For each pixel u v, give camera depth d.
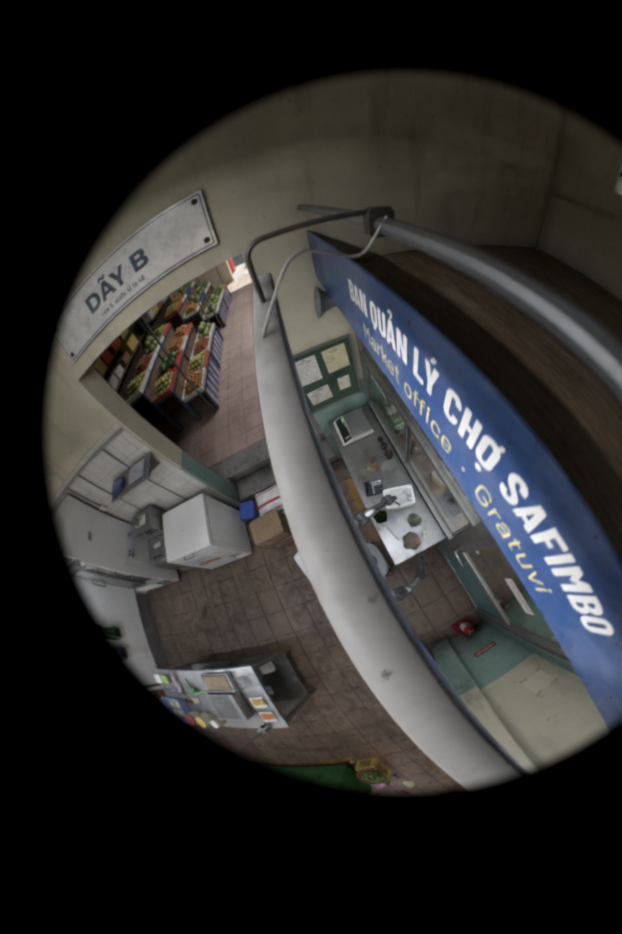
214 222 0.620
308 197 0.785
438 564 2.411
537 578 0.369
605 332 0.126
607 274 1.223
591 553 0.221
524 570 0.410
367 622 0.127
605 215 0.894
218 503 2.139
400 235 0.271
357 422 2.252
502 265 0.176
